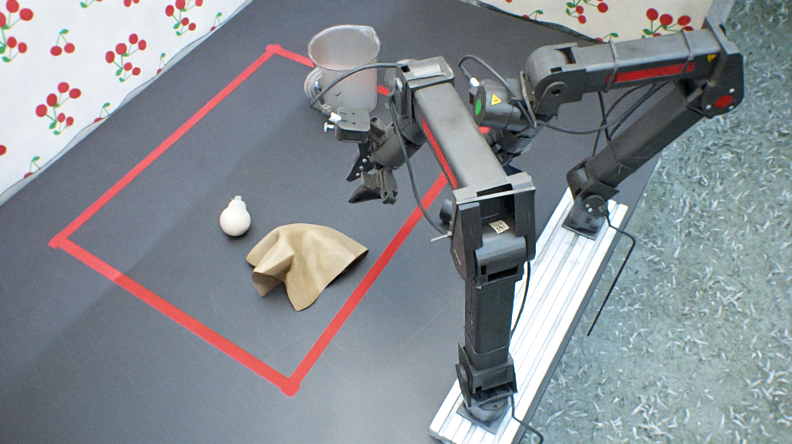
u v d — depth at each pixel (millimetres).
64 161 1370
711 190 2149
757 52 2572
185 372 1062
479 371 839
